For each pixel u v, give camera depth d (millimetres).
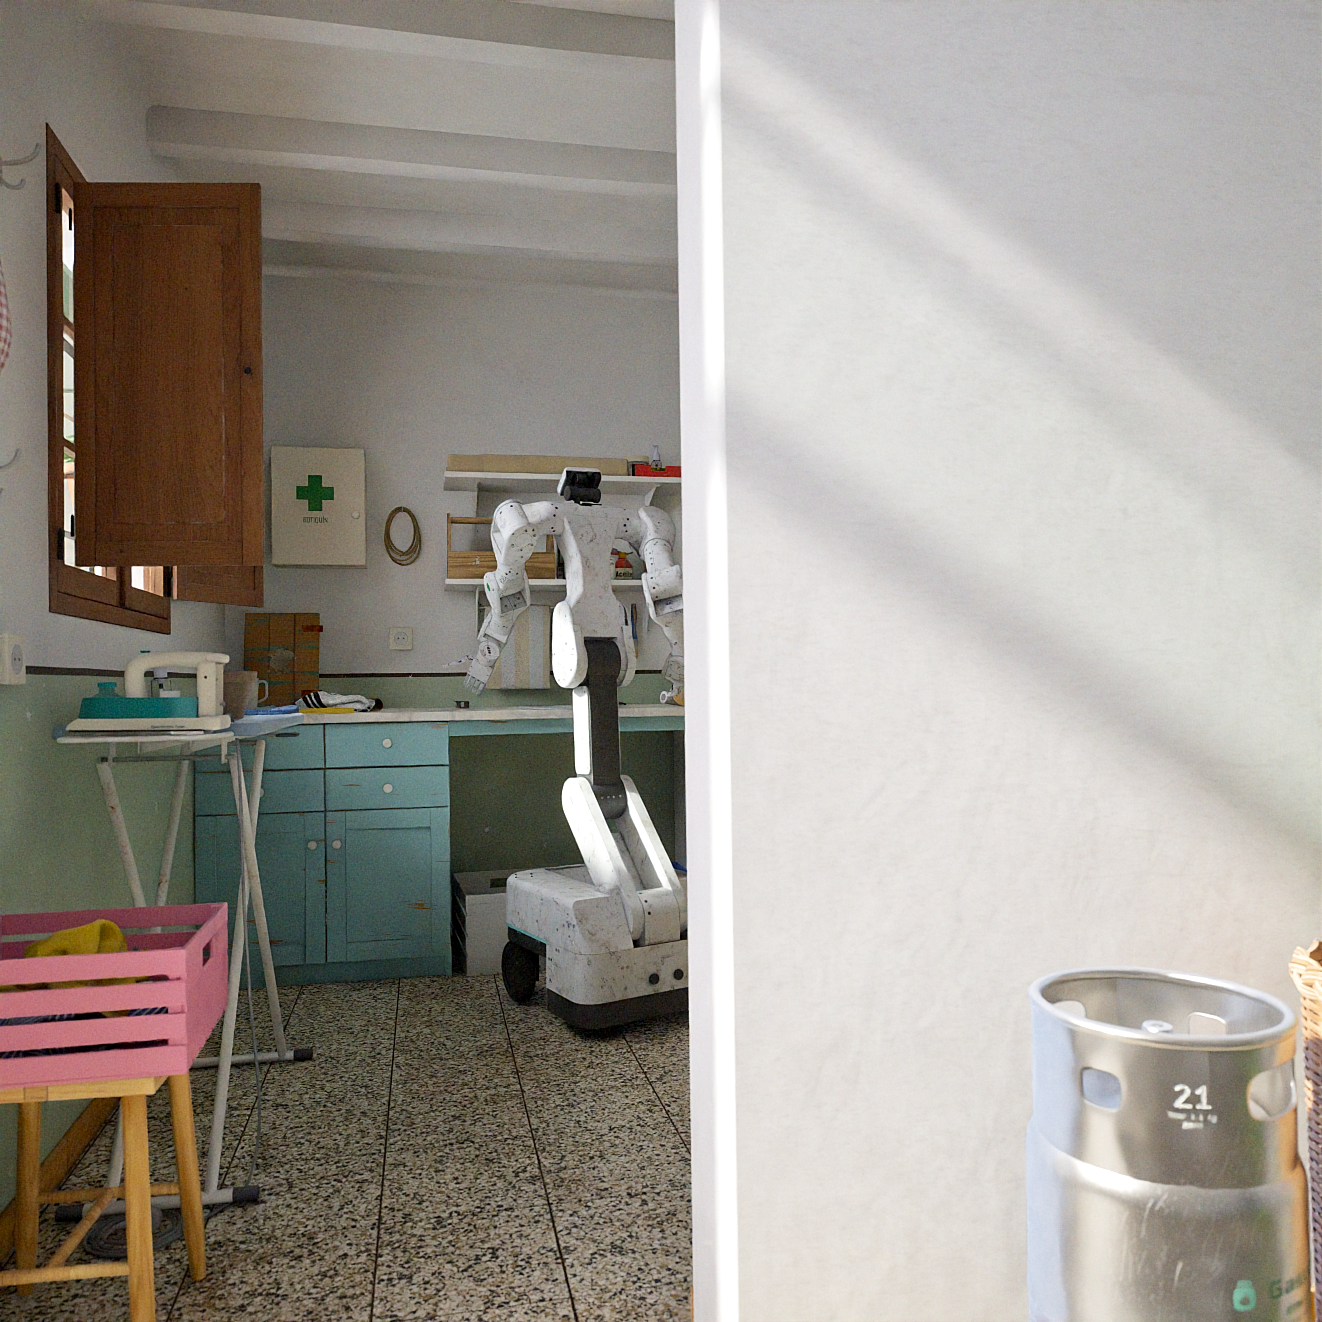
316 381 4045
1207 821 1540
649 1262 1786
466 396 4164
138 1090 1480
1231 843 1548
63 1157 2122
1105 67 1524
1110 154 1523
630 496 4295
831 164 1434
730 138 1405
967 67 1479
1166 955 1522
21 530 1962
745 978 1390
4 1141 1853
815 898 1414
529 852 4187
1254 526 1565
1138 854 1515
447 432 4146
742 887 1391
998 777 1472
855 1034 1422
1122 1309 1160
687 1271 1757
